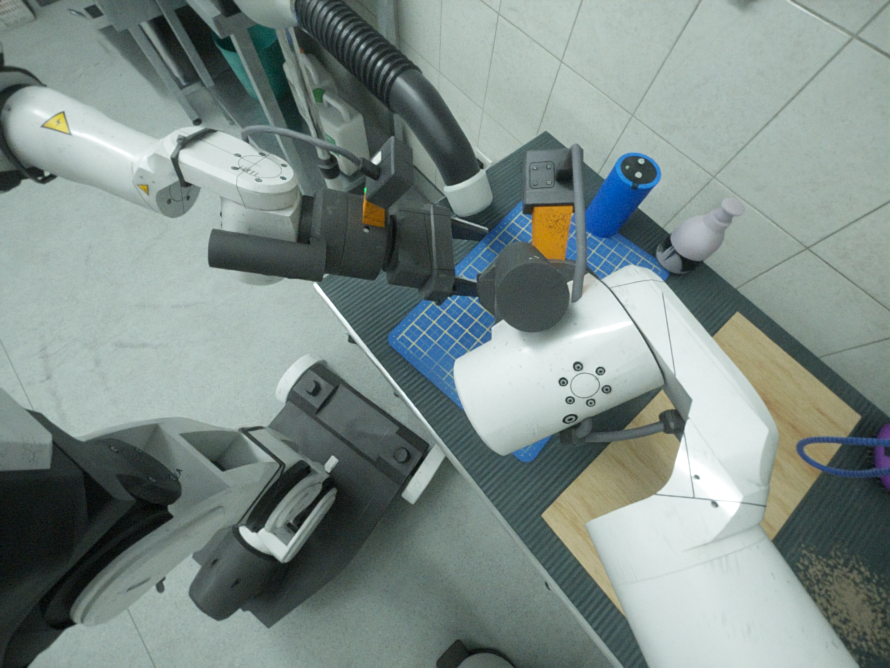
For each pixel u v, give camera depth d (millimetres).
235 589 887
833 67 507
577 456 569
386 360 611
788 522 548
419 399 591
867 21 463
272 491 647
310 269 345
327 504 986
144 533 366
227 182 312
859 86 500
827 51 503
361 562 1210
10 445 208
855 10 465
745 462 139
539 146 789
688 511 140
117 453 384
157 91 1907
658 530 142
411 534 1244
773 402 610
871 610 512
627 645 488
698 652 126
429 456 1155
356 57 495
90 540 301
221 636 1129
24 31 2026
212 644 1121
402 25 1147
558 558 520
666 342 167
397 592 1185
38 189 1670
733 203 563
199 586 881
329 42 518
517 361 198
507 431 201
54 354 1412
